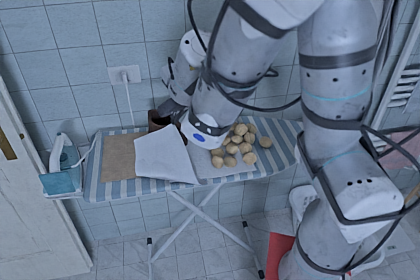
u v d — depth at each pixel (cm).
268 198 196.5
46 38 107.6
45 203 131.7
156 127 105.7
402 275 173.1
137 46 115.7
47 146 137.4
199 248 185.9
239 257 181.8
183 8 110.0
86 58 115.0
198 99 58.5
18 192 124.3
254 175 112.6
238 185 182.1
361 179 51.6
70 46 111.0
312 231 62.8
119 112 133.0
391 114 167.2
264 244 188.1
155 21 111.1
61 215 140.5
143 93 129.2
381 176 52.1
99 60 116.5
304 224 65.8
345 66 40.6
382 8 109.0
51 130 132.4
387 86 153.3
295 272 74.7
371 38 39.6
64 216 144.1
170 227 196.5
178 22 112.8
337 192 53.1
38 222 138.4
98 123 134.7
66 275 171.4
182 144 103.5
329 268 66.3
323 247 62.4
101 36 110.9
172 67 80.5
